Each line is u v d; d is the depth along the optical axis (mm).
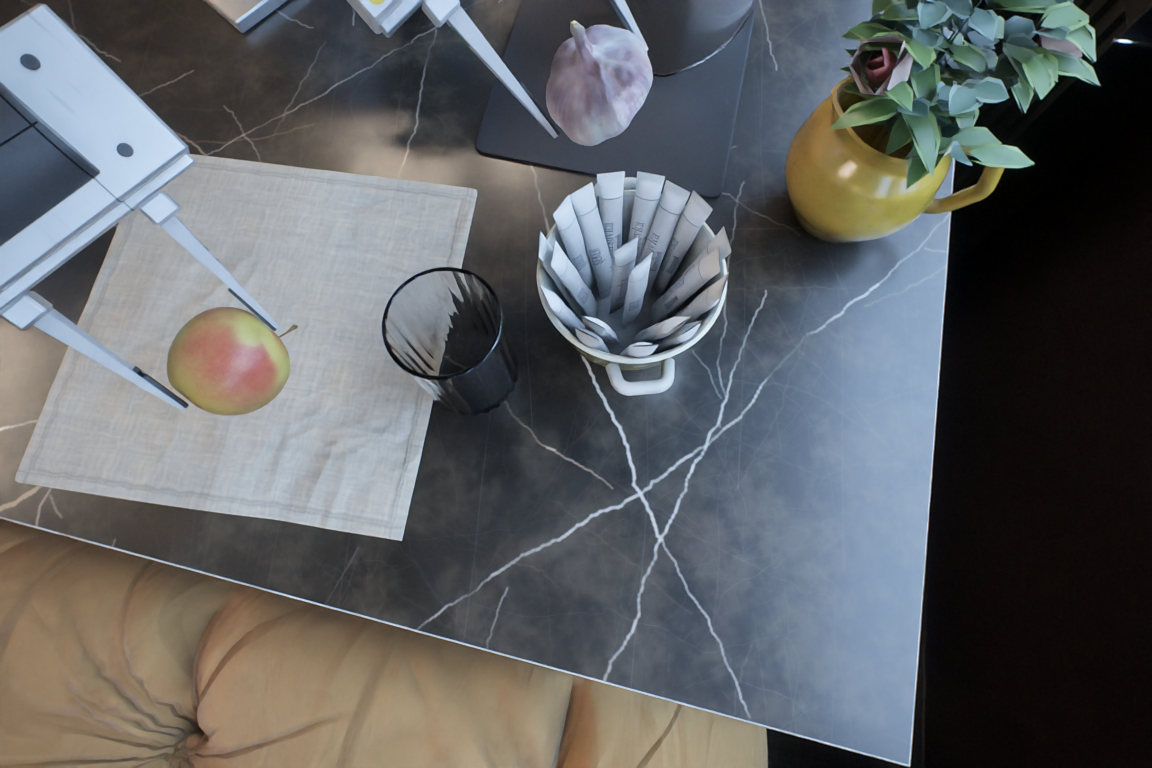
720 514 385
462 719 579
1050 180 800
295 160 465
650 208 364
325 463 395
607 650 362
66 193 256
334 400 407
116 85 259
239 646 601
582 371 414
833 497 388
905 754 345
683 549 379
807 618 367
